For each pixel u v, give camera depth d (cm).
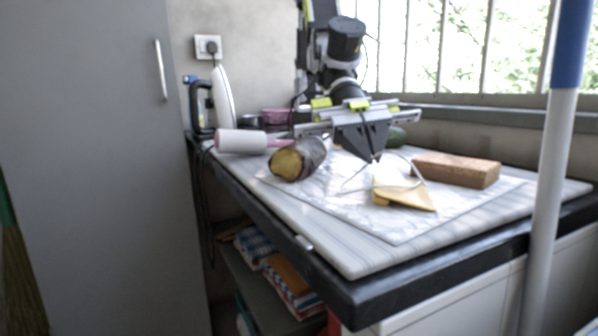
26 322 104.4
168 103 92.1
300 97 84.4
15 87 76.0
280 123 130.5
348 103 47.3
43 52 76.8
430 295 27.9
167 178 96.8
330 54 50.3
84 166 86.1
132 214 94.5
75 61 80.1
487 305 33.1
